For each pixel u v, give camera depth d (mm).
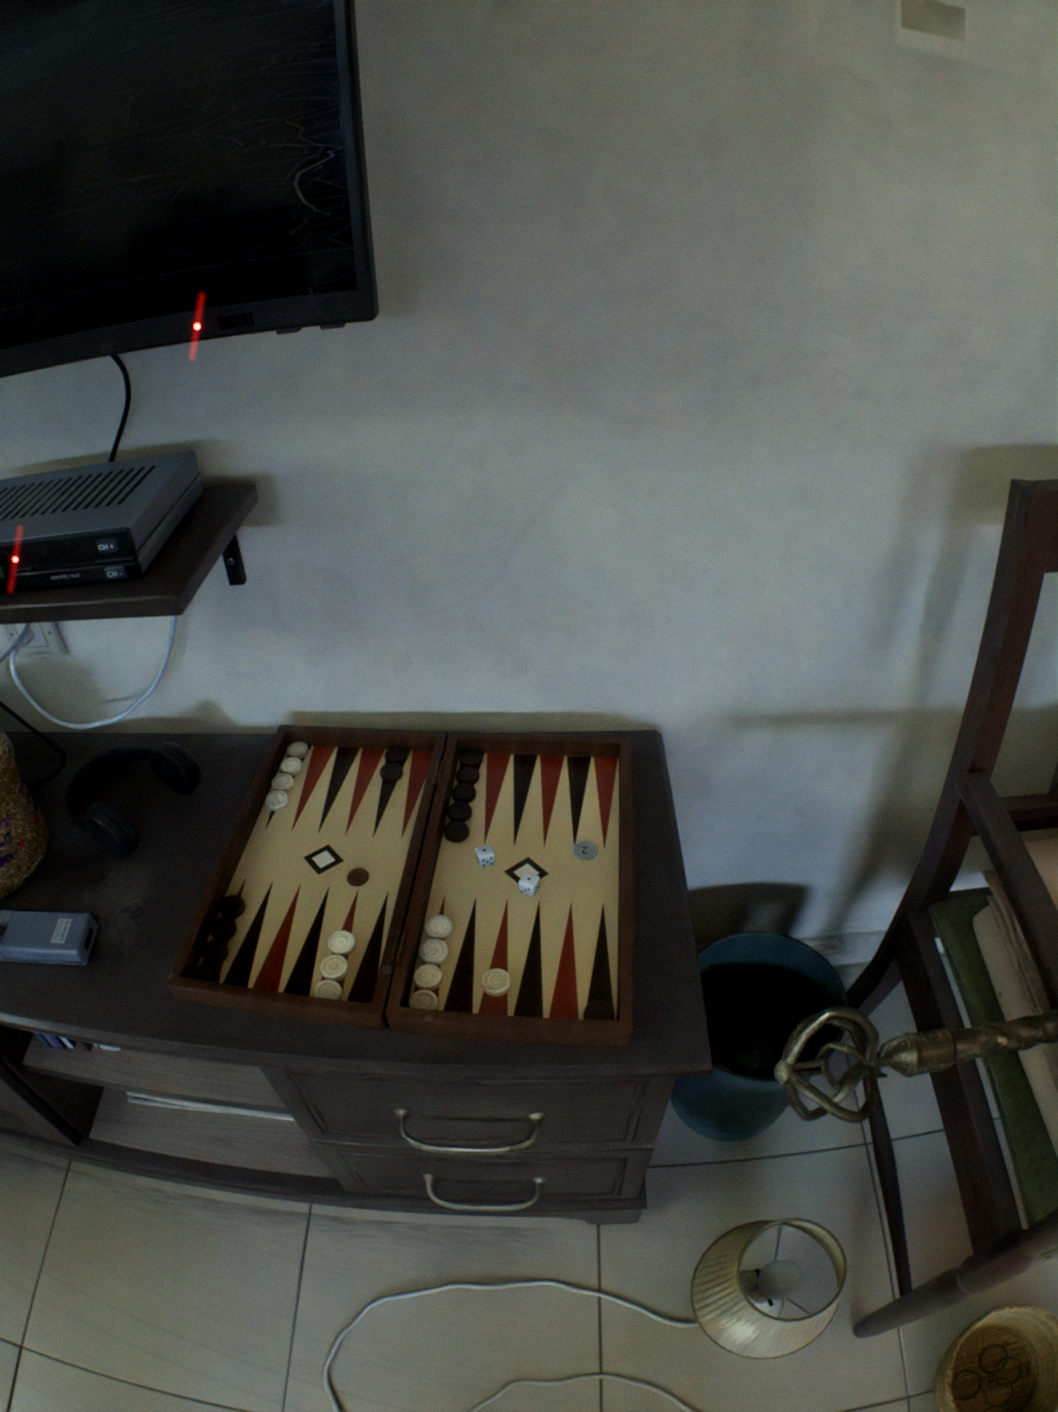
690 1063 589
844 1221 883
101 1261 843
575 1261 881
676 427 722
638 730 918
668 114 549
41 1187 924
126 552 553
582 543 800
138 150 393
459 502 776
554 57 523
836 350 666
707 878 1109
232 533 661
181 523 656
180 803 845
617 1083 638
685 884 743
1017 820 741
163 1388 700
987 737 682
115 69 358
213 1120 962
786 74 517
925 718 925
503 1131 718
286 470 757
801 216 594
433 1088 656
